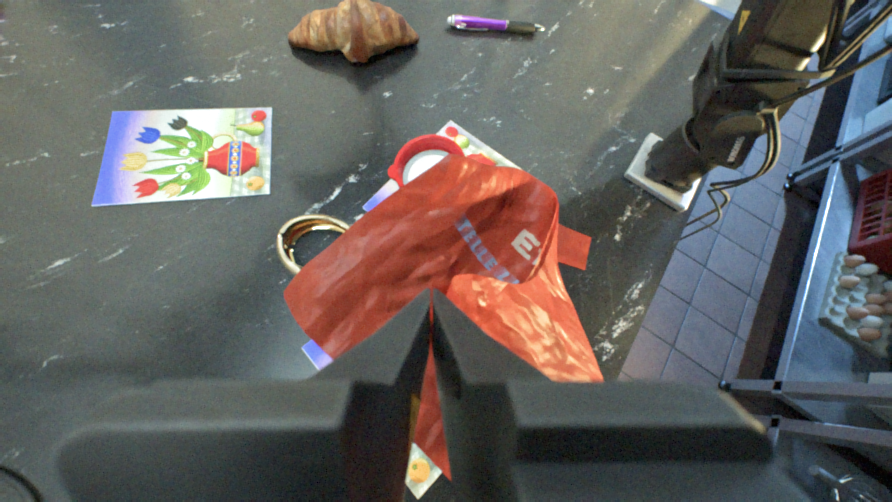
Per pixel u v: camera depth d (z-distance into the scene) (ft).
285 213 1.087
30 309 0.903
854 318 3.601
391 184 1.167
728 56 0.858
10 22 1.218
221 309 0.960
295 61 1.315
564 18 1.608
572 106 1.410
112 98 1.159
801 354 3.474
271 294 0.992
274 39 1.342
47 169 1.044
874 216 3.985
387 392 0.175
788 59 0.790
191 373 0.895
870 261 3.963
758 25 0.748
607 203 1.255
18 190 1.010
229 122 1.177
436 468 0.881
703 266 4.568
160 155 1.102
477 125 1.312
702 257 4.606
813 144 5.676
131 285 0.954
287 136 1.190
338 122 1.238
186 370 0.896
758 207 5.043
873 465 3.881
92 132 1.106
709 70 0.987
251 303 0.976
